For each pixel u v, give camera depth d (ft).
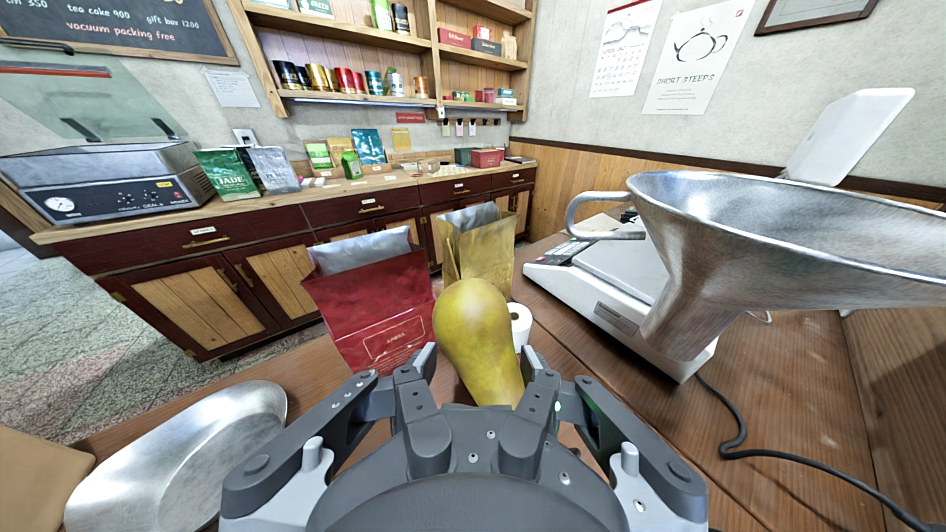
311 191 3.572
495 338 0.435
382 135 4.917
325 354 1.140
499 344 0.436
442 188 4.833
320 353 1.144
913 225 0.334
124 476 0.661
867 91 0.568
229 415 0.859
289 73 3.236
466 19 4.890
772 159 3.045
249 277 3.401
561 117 5.485
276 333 4.011
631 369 1.102
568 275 1.339
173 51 2.900
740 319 1.394
